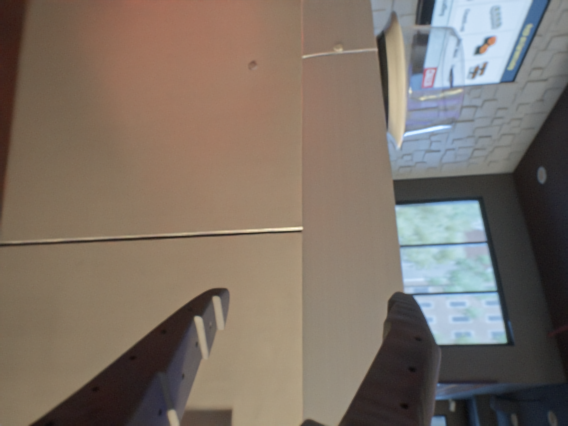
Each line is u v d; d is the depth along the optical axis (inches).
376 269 11.36
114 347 11.97
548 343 160.45
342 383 10.22
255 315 11.78
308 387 10.29
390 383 3.17
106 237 13.69
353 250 11.71
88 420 2.94
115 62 17.49
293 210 13.09
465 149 178.12
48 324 12.60
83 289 12.96
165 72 16.75
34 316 12.79
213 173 14.18
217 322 4.64
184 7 18.44
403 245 188.94
